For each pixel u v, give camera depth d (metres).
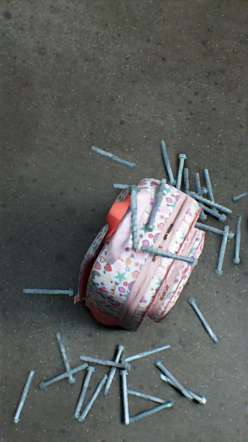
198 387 1.725
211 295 1.779
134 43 1.934
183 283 1.502
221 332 1.758
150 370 1.730
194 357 1.741
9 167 1.838
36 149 1.852
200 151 1.868
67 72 1.906
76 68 1.910
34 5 1.949
